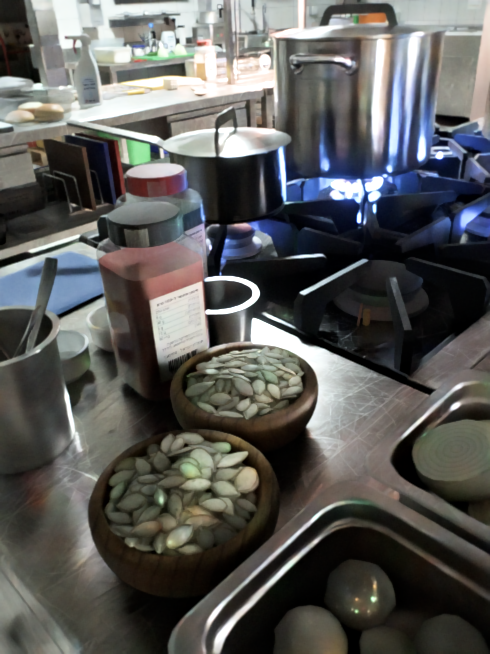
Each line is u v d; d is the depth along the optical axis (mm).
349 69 1025
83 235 1044
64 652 400
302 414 493
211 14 4906
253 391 502
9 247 2120
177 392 516
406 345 626
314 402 508
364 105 1059
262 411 489
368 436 536
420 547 369
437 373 620
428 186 1160
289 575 363
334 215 1049
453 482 395
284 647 327
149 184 655
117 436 550
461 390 497
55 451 522
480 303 741
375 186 1274
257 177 911
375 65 1025
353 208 1046
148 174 665
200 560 359
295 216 1162
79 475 506
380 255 1004
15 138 1974
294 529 365
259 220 953
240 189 910
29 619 462
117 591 404
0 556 442
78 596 402
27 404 481
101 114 2227
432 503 380
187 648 302
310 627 330
